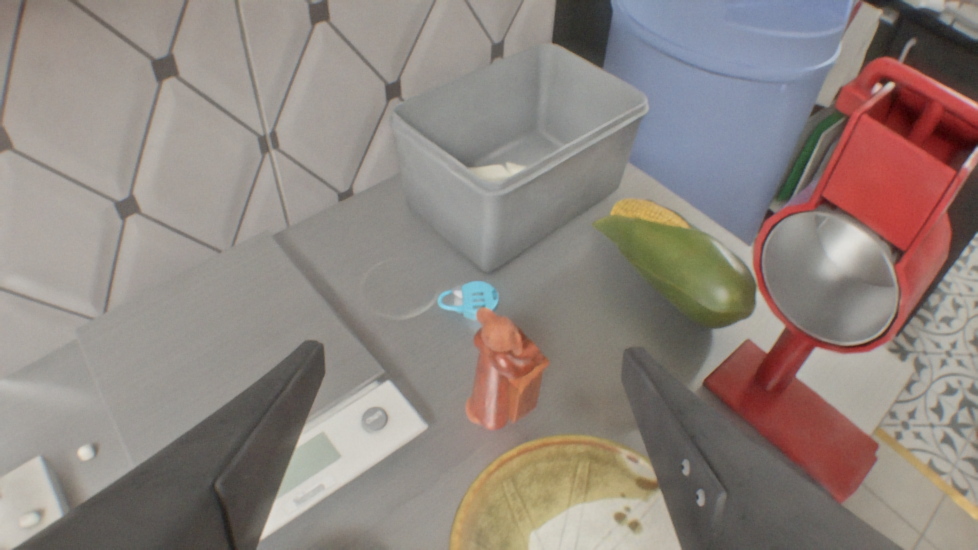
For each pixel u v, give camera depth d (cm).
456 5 51.2
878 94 27.2
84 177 38.0
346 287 49.1
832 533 6.8
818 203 30.2
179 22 36.5
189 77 39.3
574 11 195.3
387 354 45.1
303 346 13.4
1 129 32.2
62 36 31.8
